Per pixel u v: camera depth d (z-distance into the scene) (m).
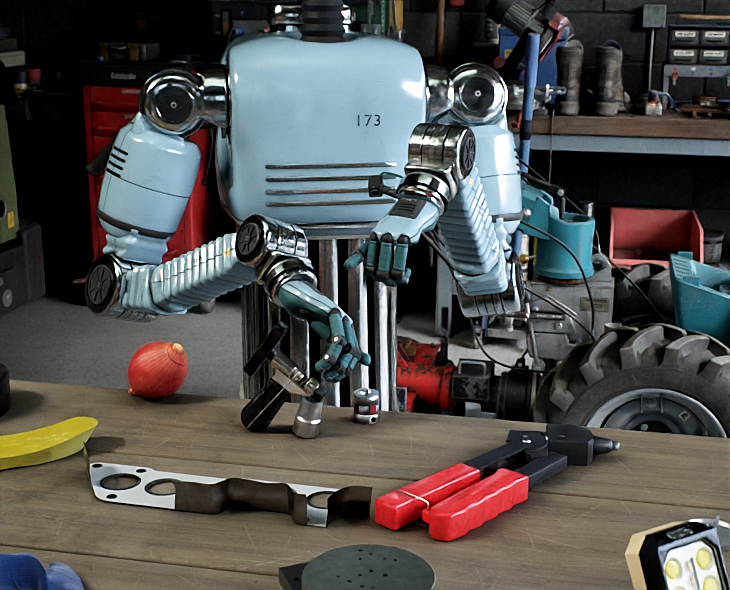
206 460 1.239
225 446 1.274
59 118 4.542
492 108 1.650
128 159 1.582
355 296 1.702
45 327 4.441
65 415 1.362
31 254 4.080
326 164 1.598
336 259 1.684
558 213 2.860
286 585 0.891
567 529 1.084
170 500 1.133
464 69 1.647
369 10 4.237
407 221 1.312
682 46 4.404
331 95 1.578
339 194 1.616
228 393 3.735
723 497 1.154
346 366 1.297
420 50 4.842
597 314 2.803
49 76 5.218
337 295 1.696
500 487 1.108
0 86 4.659
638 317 3.068
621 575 1.000
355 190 1.616
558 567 1.013
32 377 3.874
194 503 1.107
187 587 0.975
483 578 0.993
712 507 1.134
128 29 5.084
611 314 2.796
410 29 4.828
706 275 2.884
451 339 4.324
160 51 4.721
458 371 2.917
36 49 5.199
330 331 1.346
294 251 1.413
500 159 1.639
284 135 1.580
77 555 1.028
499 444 1.285
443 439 1.298
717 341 2.520
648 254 4.397
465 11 4.767
